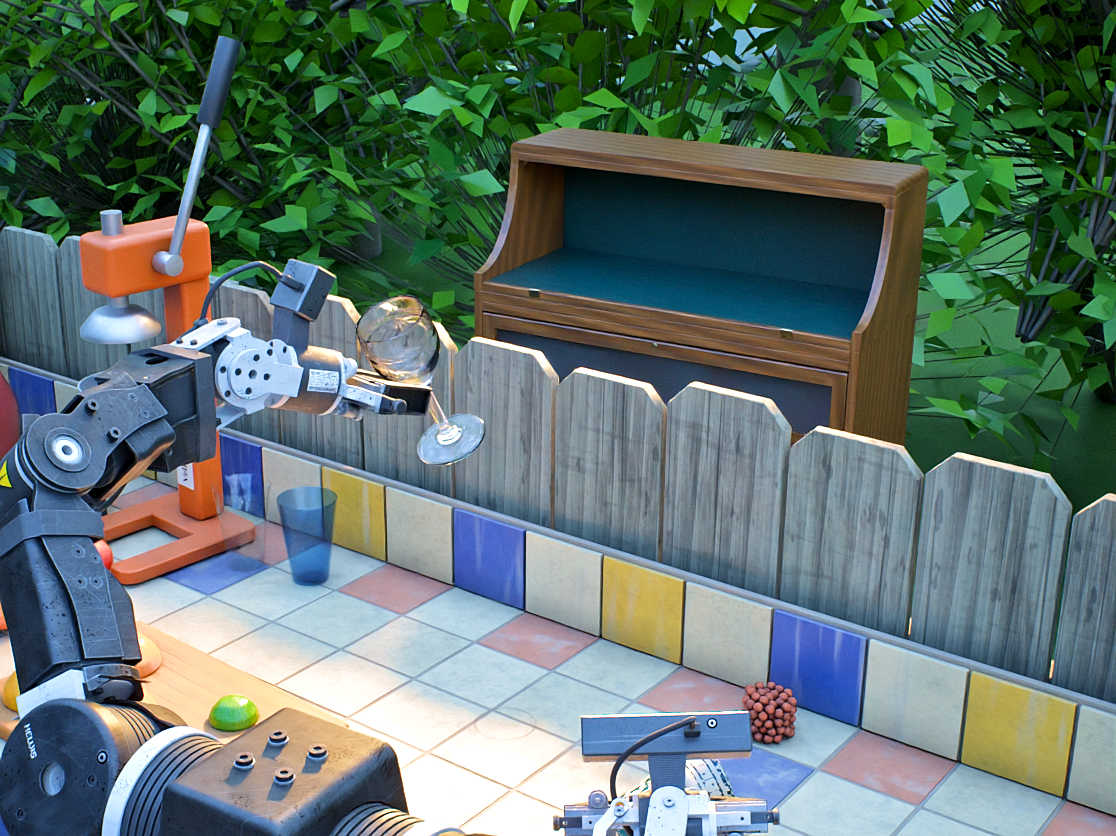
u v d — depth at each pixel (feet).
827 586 5.330
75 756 3.216
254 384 4.139
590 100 12.484
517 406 5.931
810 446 5.220
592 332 10.126
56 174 18.779
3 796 3.277
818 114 11.412
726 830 4.155
